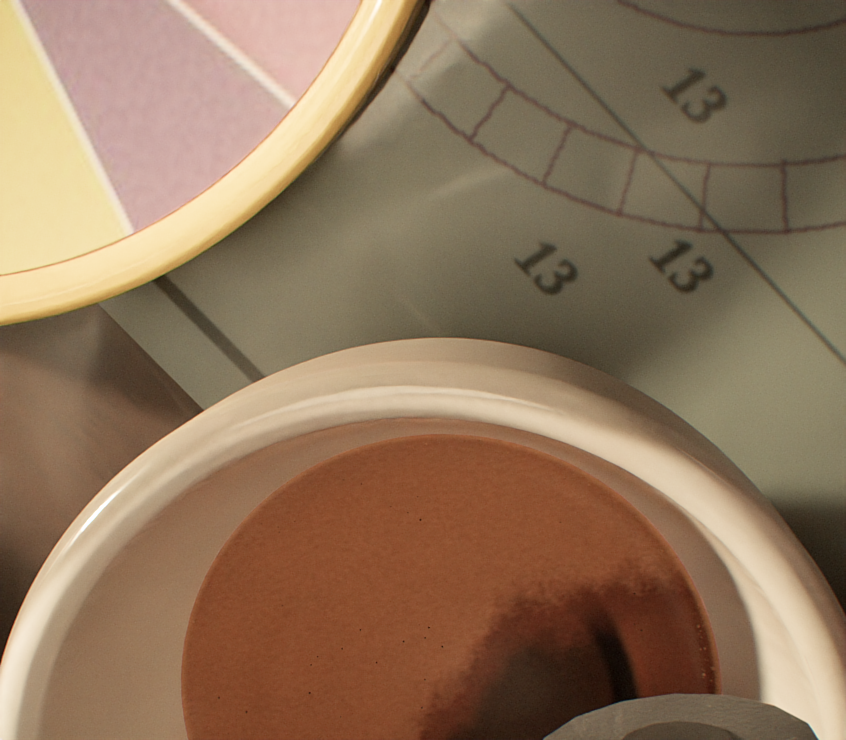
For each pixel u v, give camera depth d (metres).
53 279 0.203
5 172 0.202
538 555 0.190
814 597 0.160
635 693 0.192
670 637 0.190
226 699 0.197
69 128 0.200
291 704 0.197
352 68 0.193
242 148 0.199
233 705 0.197
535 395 0.157
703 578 0.183
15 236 0.204
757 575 0.160
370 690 0.195
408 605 0.193
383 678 0.195
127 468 0.164
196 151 0.199
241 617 0.195
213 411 0.162
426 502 0.189
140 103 0.198
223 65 0.197
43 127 0.200
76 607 0.167
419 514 0.190
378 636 0.194
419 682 0.195
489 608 0.192
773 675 0.175
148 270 0.201
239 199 0.198
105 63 0.198
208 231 0.199
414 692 0.195
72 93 0.199
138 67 0.198
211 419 0.161
